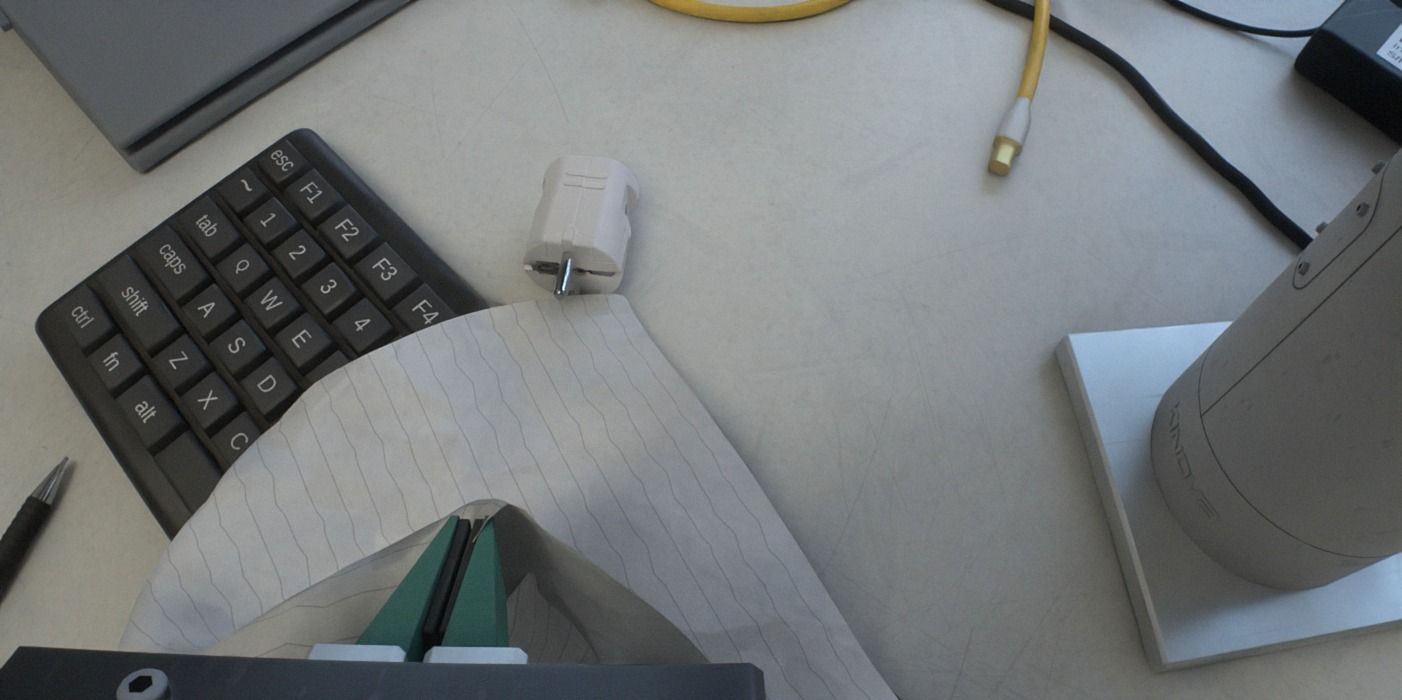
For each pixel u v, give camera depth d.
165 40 0.387
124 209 0.370
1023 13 0.441
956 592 0.302
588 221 0.330
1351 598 0.290
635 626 0.196
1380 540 0.244
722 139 0.396
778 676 0.262
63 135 0.390
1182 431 0.294
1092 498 0.320
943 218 0.379
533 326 0.323
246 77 0.391
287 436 0.278
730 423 0.331
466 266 0.360
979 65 0.425
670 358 0.343
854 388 0.339
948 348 0.349
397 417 0.291
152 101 0.368
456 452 0.290
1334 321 0.219
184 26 0.391
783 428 0.330
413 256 0.338
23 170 0.379
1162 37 0.443
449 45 0.421
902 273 0.365
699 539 0.282
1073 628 0.297
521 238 0.367
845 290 0.360
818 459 0.325
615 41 0.424
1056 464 0.326
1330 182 0.400
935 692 0.286
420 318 0.319
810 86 0.414
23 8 0.398
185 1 0.400
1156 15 0.451
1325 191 0.397
